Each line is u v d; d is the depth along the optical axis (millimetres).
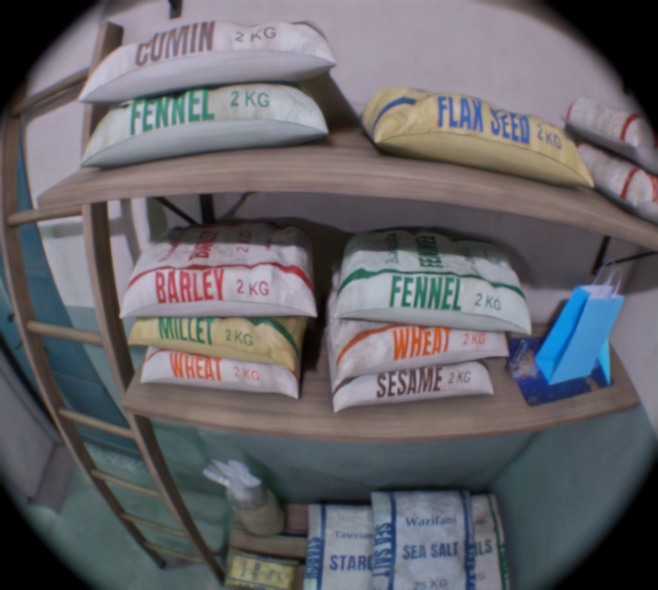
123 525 903
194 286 440
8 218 486
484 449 1126
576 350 542
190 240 508
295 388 552
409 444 1085
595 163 354
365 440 524
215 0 374
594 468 659
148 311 454
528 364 634
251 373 536
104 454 1604
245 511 1020
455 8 365
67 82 382
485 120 291
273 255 472
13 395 1225
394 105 305
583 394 551
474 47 408
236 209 624
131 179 286
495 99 462
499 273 454
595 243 600
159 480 721
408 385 527
